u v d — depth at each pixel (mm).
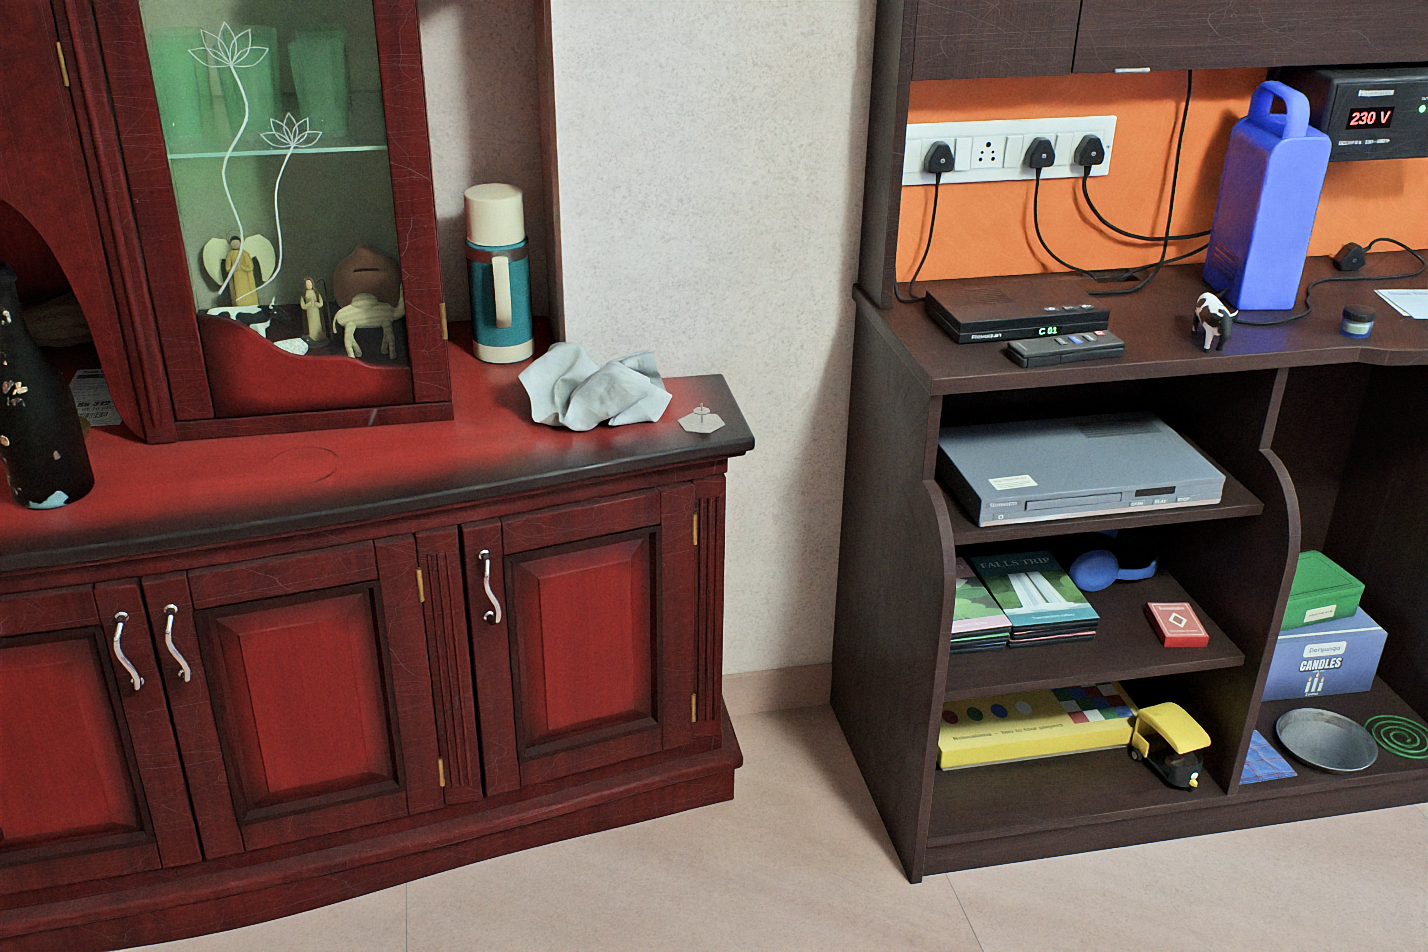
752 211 1914
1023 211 1983
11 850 1772
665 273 1933
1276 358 1787
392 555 1726
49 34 1537
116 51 1560
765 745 2270
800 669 2319
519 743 1942
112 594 1626
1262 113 1895
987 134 1904
